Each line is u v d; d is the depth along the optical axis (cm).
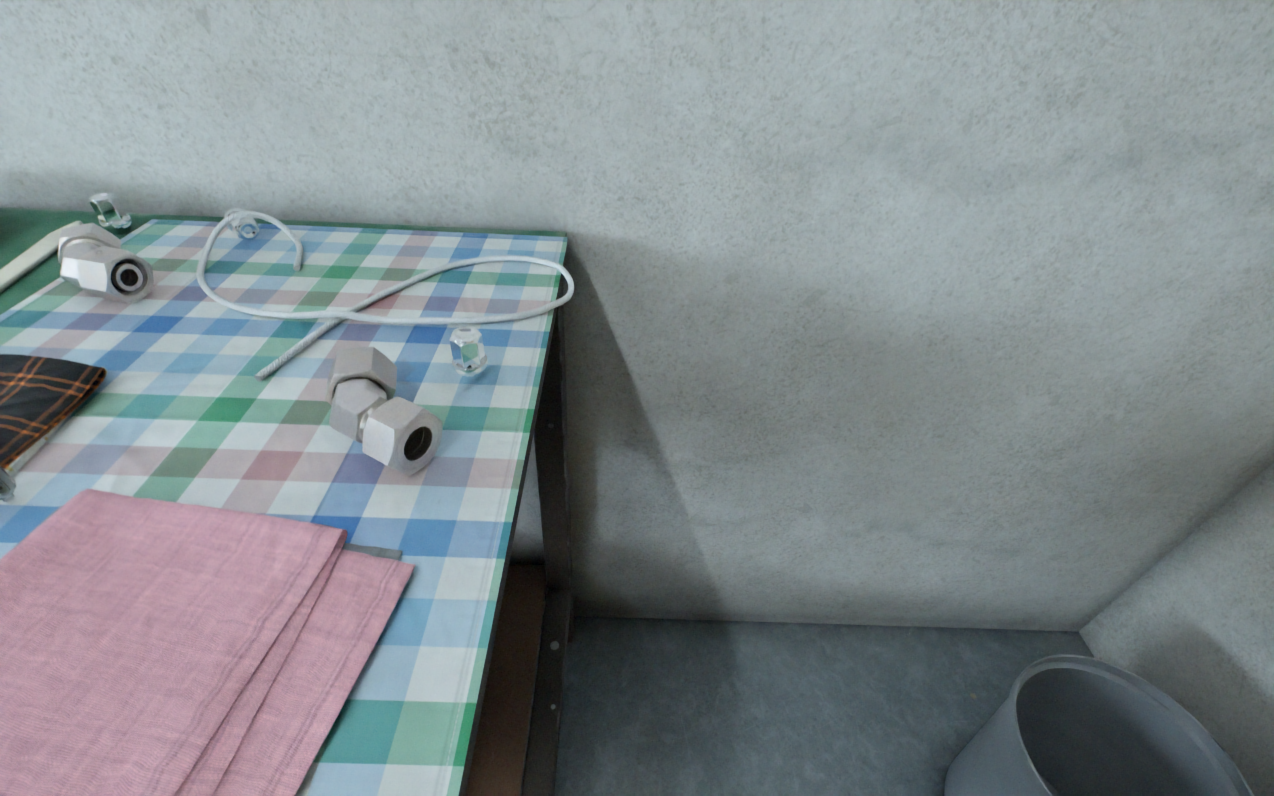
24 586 25.1
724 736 95.5
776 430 77.6
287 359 39.4
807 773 91.9
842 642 109.0
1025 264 61.1
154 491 30.6
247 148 54.1
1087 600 105.1
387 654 24.4
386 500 30.7
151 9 46.9
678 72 49.5
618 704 98.7
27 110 52.1
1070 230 58.5
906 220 58.0
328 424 35.0
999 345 68.0
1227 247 59.6
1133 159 53.9
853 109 51.3
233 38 48.2
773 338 67.7
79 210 58.3
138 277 44.4
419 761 21.4
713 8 46.5
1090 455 80.1
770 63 49.0
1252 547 82.8
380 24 47.5
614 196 56.7
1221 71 49.0
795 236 59.3
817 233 59.0
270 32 47.9
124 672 22.6
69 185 56.6
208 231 54.4
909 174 55.0
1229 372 70.3
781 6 46.3
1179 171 54.5
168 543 27.1
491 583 27.2
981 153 53.7
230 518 27.9
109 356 39.2
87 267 42.1
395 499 30.8
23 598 24.7
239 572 26.1
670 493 86.5
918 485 84.7
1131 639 101.3
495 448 34.0
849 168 54.7
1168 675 94.4
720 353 69.2
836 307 64.8
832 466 82.2
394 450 29.9
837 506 88.1
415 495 31.1
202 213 58.3
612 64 49.2
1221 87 49.8
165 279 47.4
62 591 25.1
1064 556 96.1
